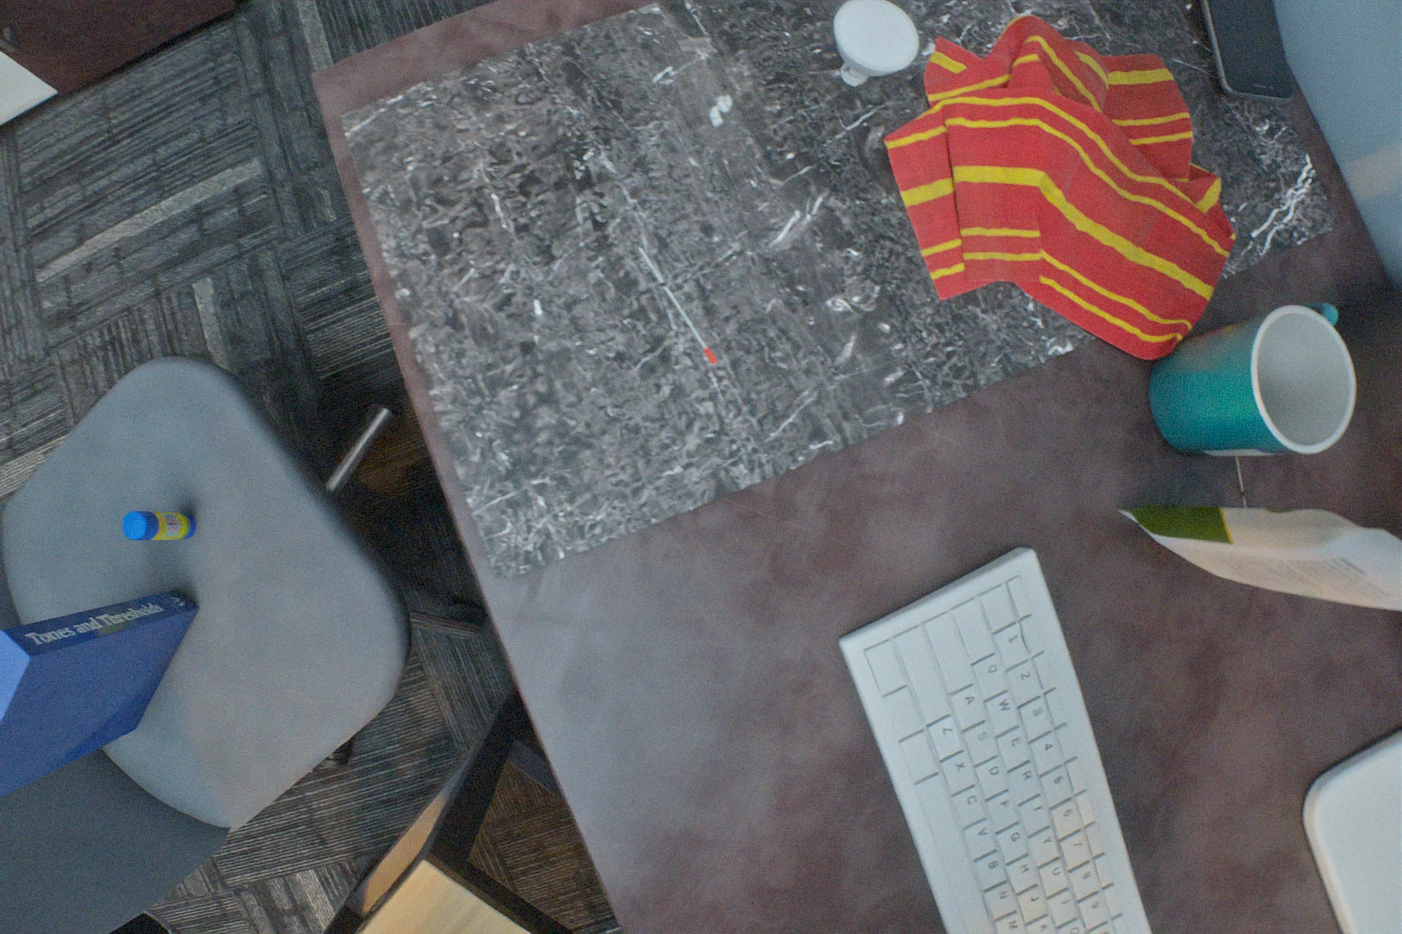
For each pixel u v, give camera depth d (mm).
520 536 411
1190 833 392
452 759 1113
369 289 1182
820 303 422
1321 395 342
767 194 428
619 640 408
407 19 1227
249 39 1228
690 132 432
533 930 584
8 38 940
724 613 409
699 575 411
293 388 1168
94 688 540
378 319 1177
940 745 385
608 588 411
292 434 1161
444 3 1230
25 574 681
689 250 425
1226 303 425
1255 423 329
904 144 424
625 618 409
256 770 671
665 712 404
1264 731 397
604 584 411
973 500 414
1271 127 435
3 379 1172
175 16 1107
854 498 414
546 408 418
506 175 430
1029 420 418
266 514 692
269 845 1098
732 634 408
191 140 1210
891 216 427
